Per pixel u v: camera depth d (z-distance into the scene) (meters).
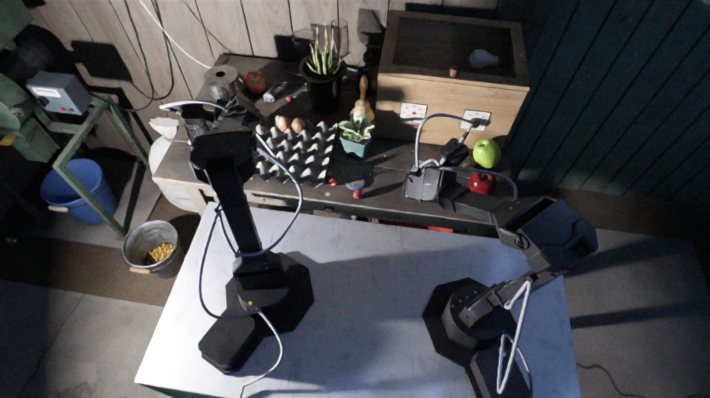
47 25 1.530
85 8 1.437
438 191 0.720
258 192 1.151
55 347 1.632
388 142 1.260
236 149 0.622
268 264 0.806
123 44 1.549
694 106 1.554
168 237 1.831
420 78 1.060
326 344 0.892
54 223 1.935
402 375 0.858
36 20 1.515
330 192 1.151
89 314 1.710
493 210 0.619
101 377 1.571
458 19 1.197
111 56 1.609
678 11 1.275
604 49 1.422
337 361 0.873
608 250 1.910
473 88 1.060
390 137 1.263
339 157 1.224
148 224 1.747
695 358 1.635
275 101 1.357
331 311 0.934
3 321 1.687
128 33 1.502
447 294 0.951
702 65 1.411
